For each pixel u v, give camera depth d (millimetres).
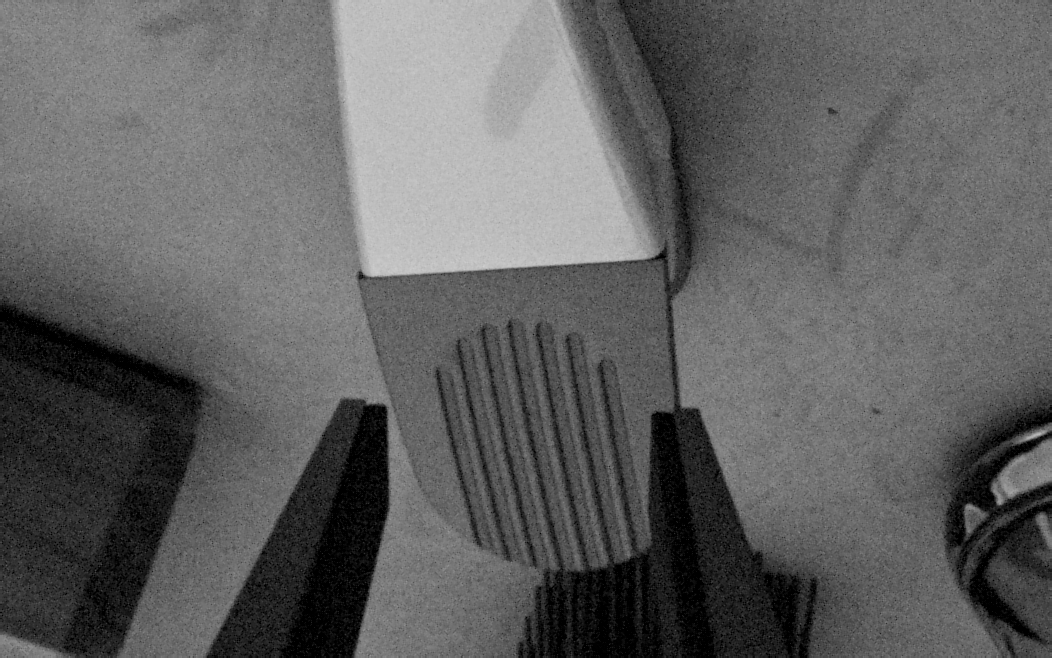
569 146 129
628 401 140
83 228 194
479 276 140
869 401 201
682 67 155
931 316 184
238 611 77
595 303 137
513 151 130
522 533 150
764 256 179
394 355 145
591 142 128
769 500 227
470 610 276
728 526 86
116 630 186
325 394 220
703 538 85
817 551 238
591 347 139
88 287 205
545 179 131
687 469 94
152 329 212
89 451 202
